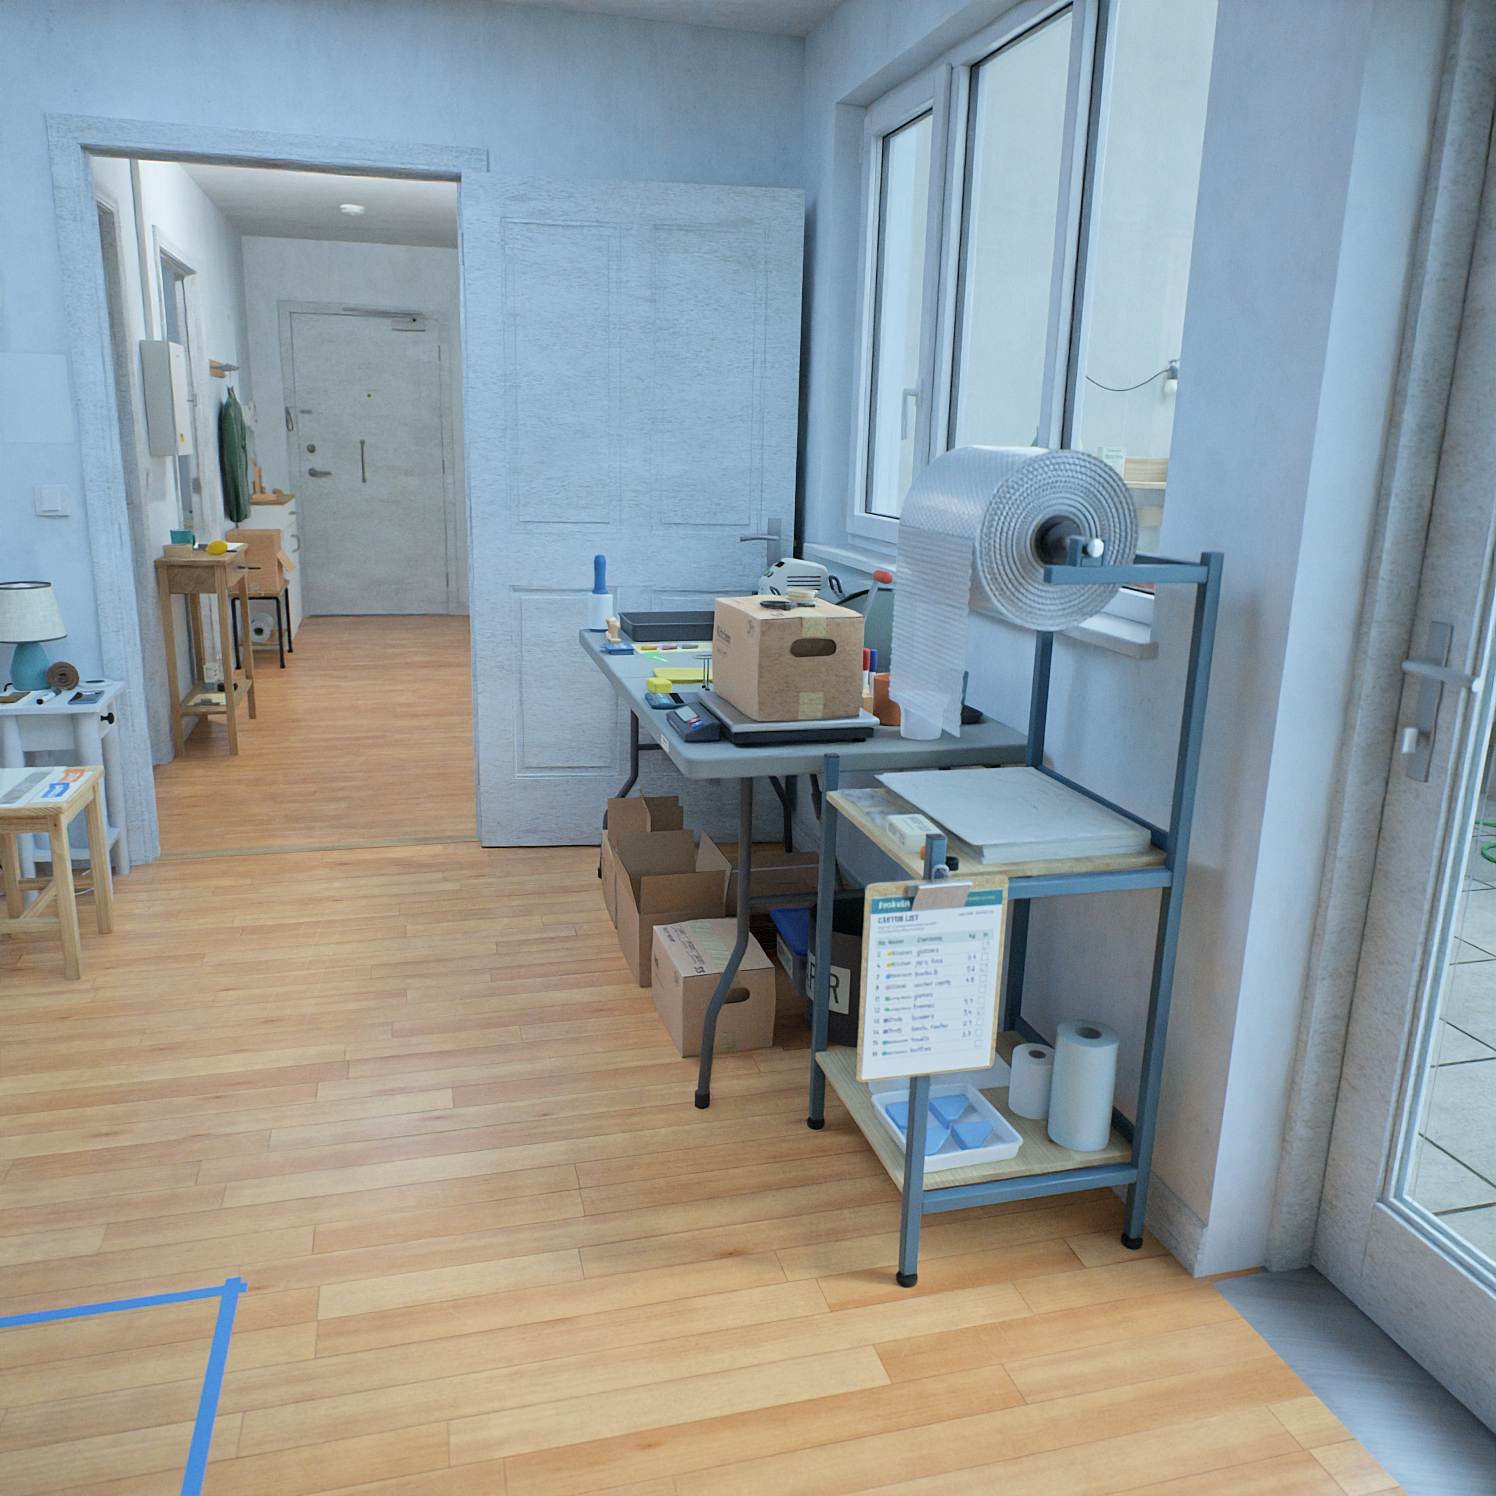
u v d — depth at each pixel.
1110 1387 1.784
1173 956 1.962
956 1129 2.080
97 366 3.417
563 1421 1.698
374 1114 2.441
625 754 3.968
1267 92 1.757
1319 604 1.763
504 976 3.068
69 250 3.326
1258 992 1.910
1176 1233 2.066
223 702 5.110
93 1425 1.671
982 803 2.079
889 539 3.408
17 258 3.314
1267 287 1.774
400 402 8.462
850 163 3.522
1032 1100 2.157
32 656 3.441
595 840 4.028
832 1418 1.715
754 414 3.759
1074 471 1.821
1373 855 1.872
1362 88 1.585
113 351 4.462
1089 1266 2.045
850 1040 2.752
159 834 4.048
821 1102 2.417
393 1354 1.812
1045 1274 2.022
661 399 3.714
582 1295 1.946
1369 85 1.587
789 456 3.796
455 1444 1.655
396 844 4.001
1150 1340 1.880
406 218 7.142
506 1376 1.776
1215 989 1.959
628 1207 2.169
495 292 3.575
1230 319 1.856
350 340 8.281
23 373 3.383
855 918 2.941
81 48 3.237
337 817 4.269
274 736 5.342
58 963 3.077
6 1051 2.646
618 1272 2.001
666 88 3.632
